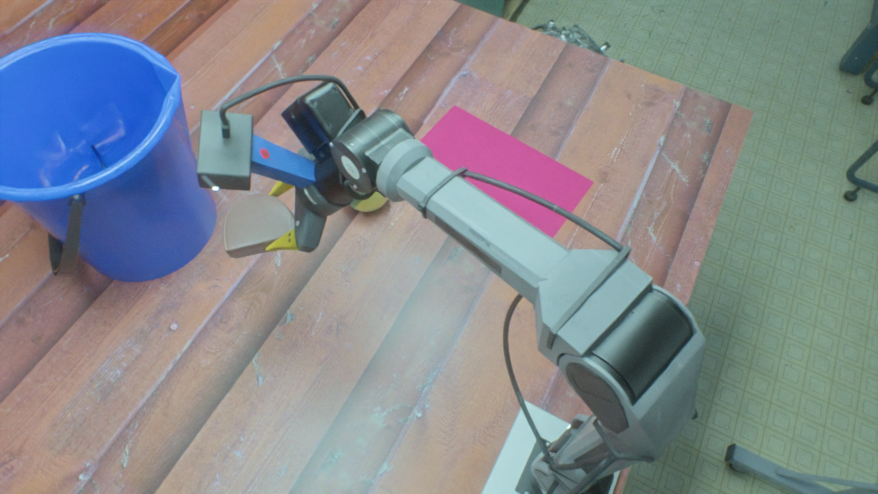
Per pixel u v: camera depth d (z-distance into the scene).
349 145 0.485
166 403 0.798
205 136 0.525
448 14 1.210
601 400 0.394
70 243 0.690
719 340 1.677
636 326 0.388
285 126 1.049
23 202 0.684
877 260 1.823
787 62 2.260
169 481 0.749
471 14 1.212
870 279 1.788
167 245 0.840
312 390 0.812
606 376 0.370
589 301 0.395
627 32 2.325
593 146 1.042
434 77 1.119
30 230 0.930
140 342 0.841
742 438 1.540
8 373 0.814
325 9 1.210
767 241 1.849
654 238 0.949
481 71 1.130
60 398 0.798
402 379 0.823
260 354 0.836
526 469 0.751
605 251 0.416
